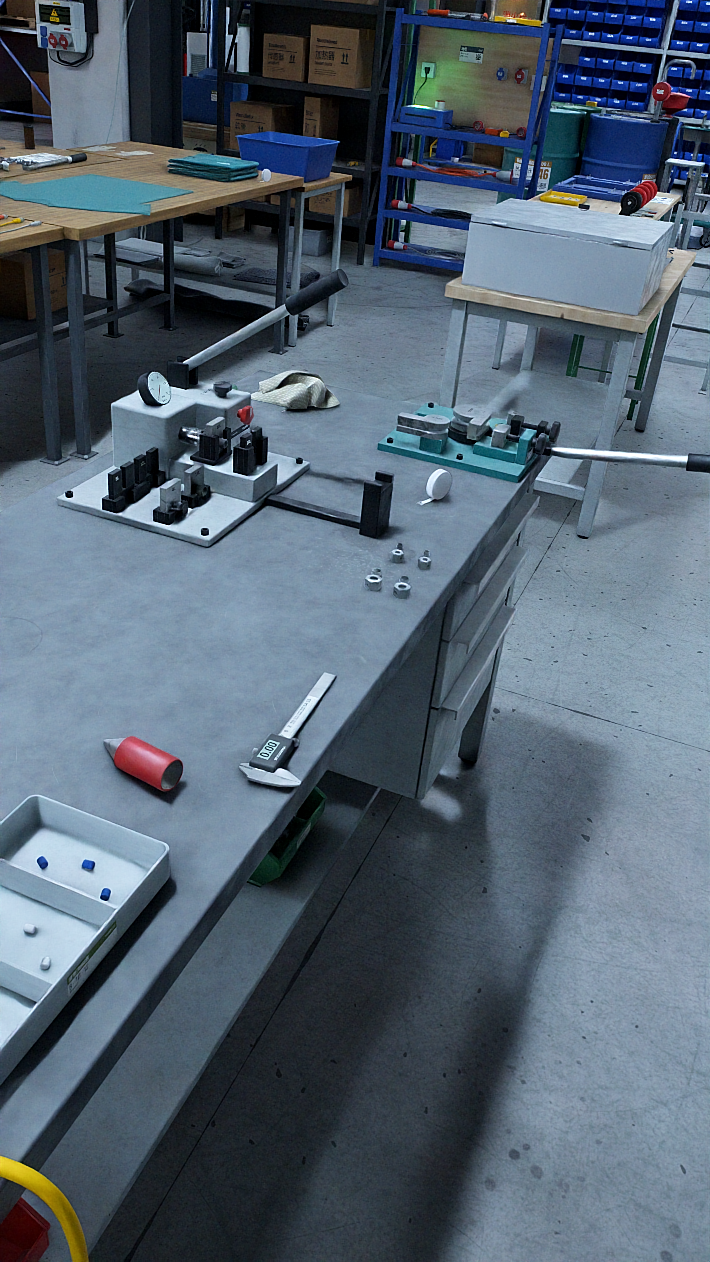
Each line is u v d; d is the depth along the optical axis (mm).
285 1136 1651
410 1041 1823
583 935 2070
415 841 2262
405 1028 1845
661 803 2447
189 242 7379
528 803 2405
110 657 1277
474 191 10739
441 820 2329
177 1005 1634
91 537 1546
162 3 6529
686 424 4862
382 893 2121
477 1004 1903
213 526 1582
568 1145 1679
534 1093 1755
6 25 11917
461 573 1585
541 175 7689
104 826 974
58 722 1157
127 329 5402
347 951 1984
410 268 7273
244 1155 1618
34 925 895
